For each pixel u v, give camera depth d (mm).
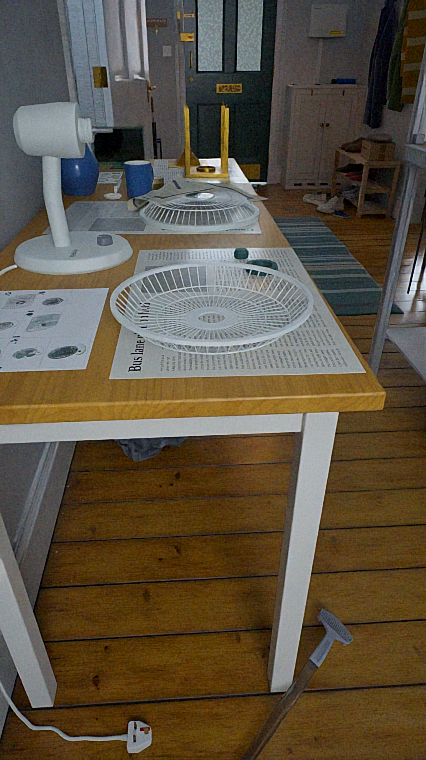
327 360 665
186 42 4848
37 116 861
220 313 788
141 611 1224
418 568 1325
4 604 845
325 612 1175
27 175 1372
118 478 1618
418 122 1596
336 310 2704
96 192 1553
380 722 1015
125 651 1140
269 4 4724
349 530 1433
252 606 1234
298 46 4917
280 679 1035
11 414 586
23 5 1390
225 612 1221
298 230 4009
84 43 2671
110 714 1030
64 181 1466
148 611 1224
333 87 4826
